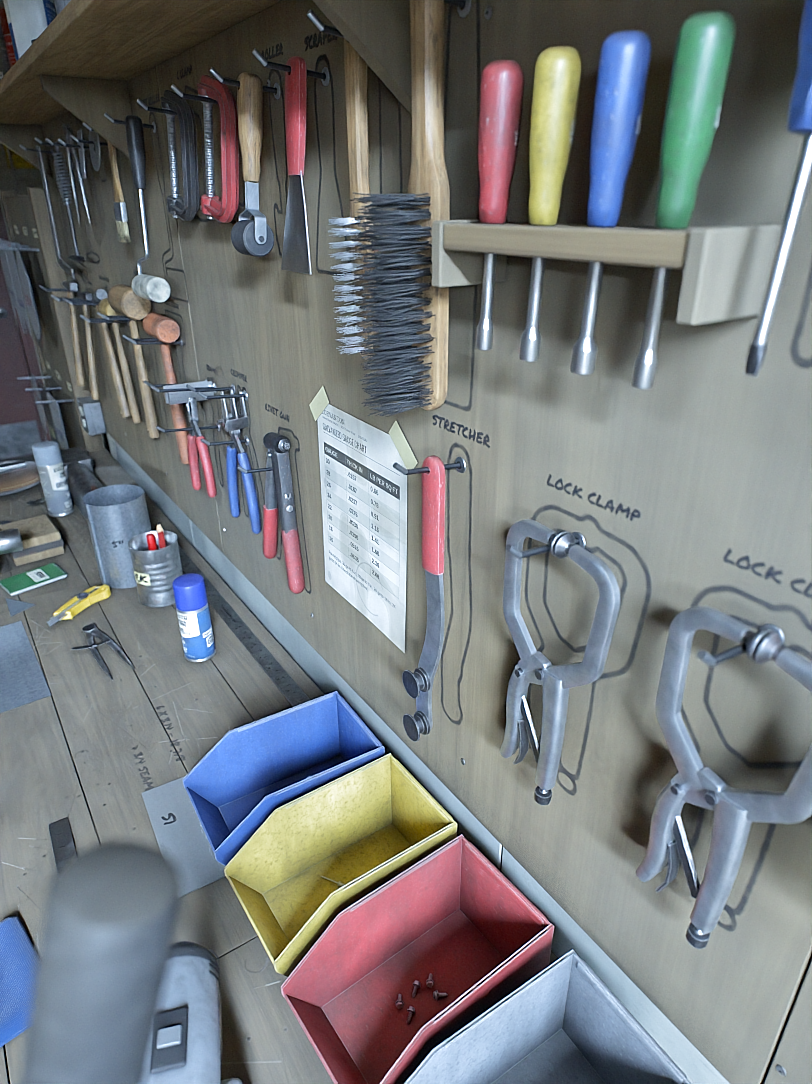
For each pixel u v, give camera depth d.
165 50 0.996
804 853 0.475
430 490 0.676
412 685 0.772
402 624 0.878
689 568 0.494
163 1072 0.481
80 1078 0.157
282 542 1.090
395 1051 0.708
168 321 1.310
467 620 0.754
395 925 0.778
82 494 1.917
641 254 0.388
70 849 0.932
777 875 0.498
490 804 0.813
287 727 1.007
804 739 0.453
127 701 1.215
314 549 1.063
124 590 1.563
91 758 1.091
